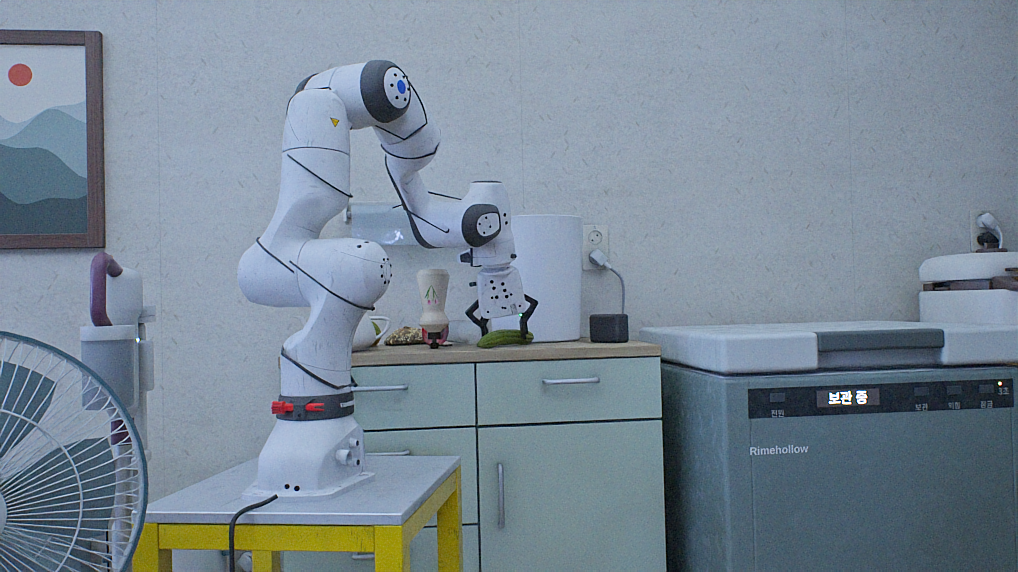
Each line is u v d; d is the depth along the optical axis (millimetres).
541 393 1765
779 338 1630
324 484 1240
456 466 1496
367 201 2183
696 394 1762
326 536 1136
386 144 1568
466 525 1742
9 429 1000
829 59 2358
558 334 1995
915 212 2380
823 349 1641
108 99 2113
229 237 2143
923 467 1665
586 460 1774
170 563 1198
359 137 2190
